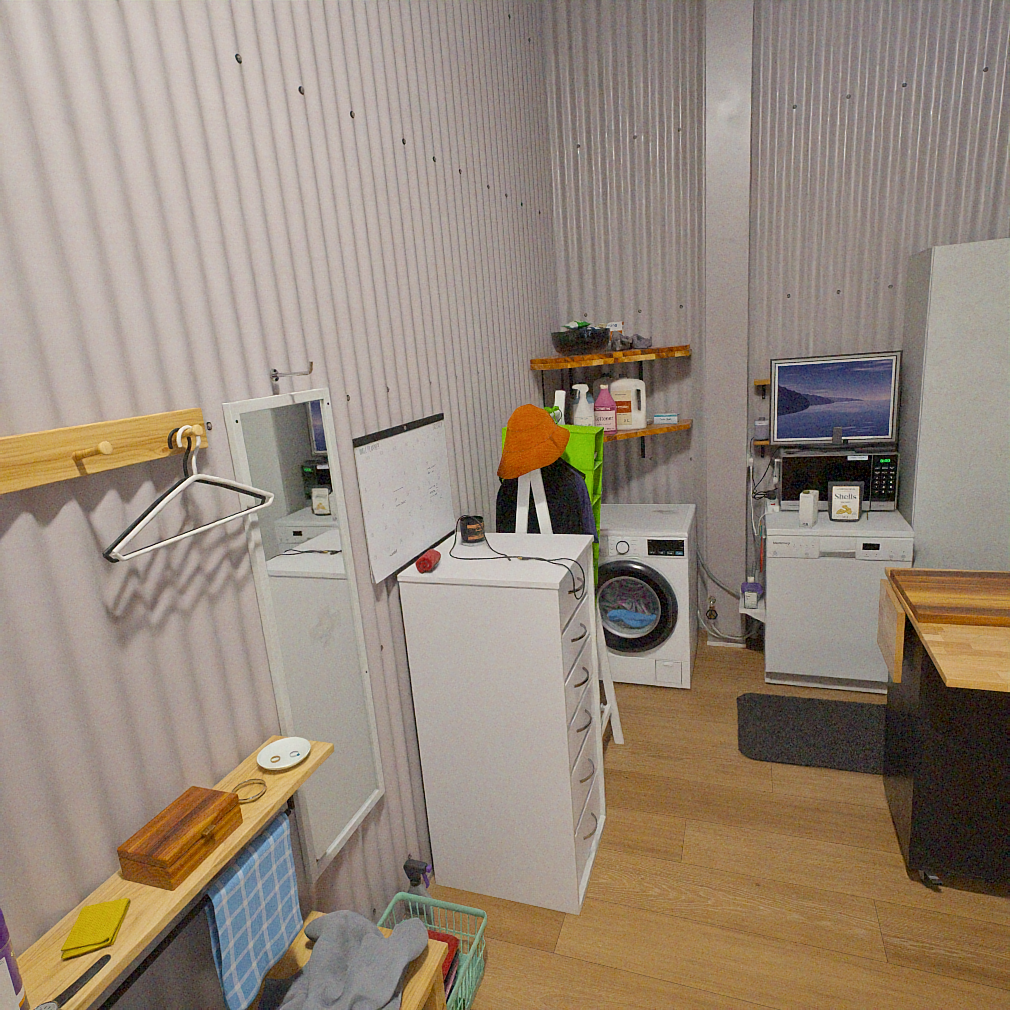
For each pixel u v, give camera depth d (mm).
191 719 1357
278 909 1373
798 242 3448
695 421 3823
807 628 3244
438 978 1559
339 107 1850
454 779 2204
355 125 1925
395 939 1501
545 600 1928
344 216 1860
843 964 1955
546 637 1958
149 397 1265
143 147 1241
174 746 1319
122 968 1022
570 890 2163
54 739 1107
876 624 3136
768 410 3682
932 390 2977
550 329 3751
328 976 1429
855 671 3222
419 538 2252
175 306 1308
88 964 1017
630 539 3324
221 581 1434
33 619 1066
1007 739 1978
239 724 1502
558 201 3774
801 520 3163
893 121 3201
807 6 3199
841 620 3183
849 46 3172
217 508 1411
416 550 2222
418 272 2291
